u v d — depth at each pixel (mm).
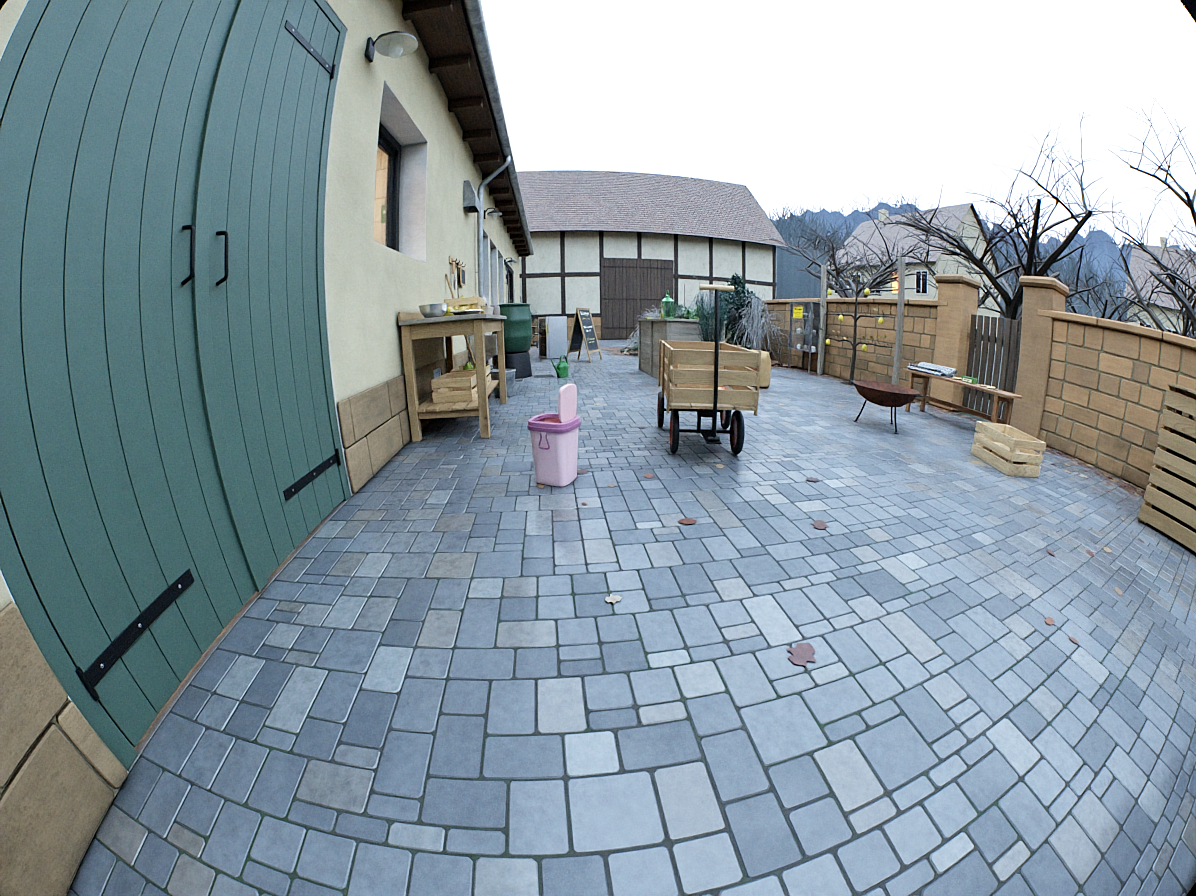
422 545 1419
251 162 856
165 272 618
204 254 747
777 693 772
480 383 2657
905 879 294
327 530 1486
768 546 1381
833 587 1115
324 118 1216
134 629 491
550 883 410
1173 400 675
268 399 1176
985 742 473
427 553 1372
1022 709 496
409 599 1114
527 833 498
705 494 1836
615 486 1950
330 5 876
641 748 674
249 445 1066
